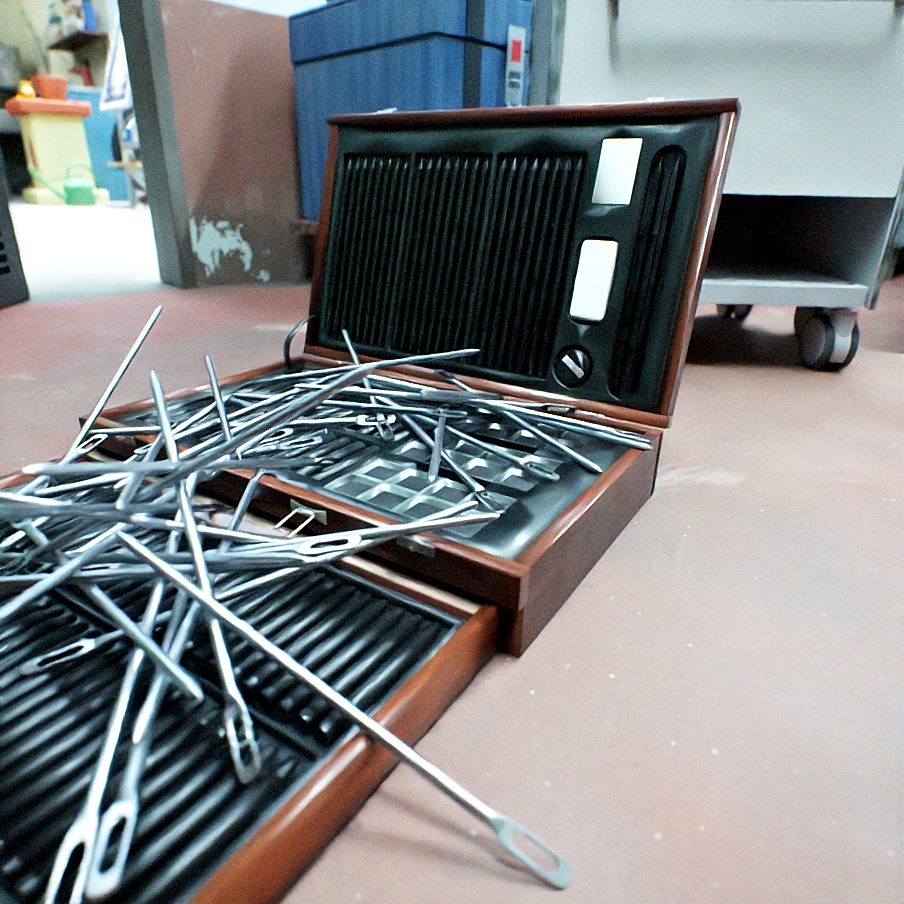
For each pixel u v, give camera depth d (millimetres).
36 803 223
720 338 1041
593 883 226
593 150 510
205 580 273
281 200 1483
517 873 229
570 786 262
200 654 289
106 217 3609
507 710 300
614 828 246
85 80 5444
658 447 491
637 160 493
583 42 709
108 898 192
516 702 304
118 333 992
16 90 6594
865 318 1226
